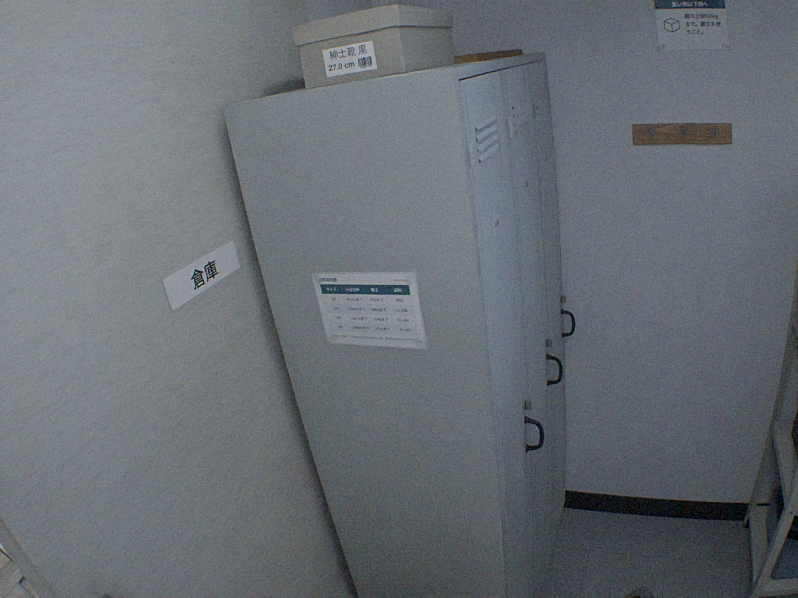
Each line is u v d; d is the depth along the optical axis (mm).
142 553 882
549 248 1617
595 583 1888
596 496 2199
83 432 789
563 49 1569
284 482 1292
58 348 751
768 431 1771
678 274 1711
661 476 2045
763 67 1343
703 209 1595
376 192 959
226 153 1091
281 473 1282
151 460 920
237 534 1128
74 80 747
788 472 1497
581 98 1611
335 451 1285
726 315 1694
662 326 1804
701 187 1571
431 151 889
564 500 2248
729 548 1859
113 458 842
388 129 901
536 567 1685
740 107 1423
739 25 1323
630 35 1472
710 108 1464
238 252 1138
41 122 702
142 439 903
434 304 1008
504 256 1114
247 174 1051
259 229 1095
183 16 947
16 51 640
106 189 828
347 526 1399
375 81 874
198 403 1034
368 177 953
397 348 1083
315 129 953
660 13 1407
